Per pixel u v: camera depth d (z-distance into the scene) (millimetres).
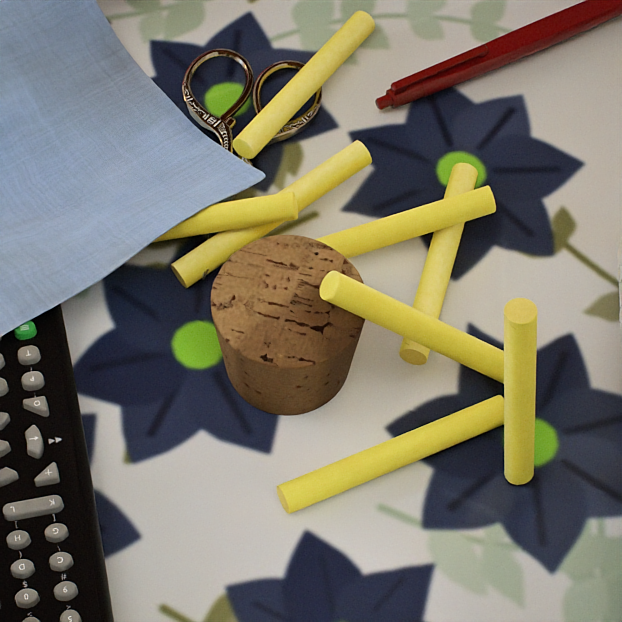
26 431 530
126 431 553
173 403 560
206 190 588
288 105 611
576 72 642
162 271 588
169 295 582
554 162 618
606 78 641
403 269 591
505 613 523
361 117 627
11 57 616
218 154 606
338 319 534
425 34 650
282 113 609
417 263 592
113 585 524
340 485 537
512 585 528
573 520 541
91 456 548
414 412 560
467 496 544
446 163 616
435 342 542
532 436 528
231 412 558
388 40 648
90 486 525
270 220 575
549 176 615
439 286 577
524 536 537
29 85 615
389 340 575
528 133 625
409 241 597
